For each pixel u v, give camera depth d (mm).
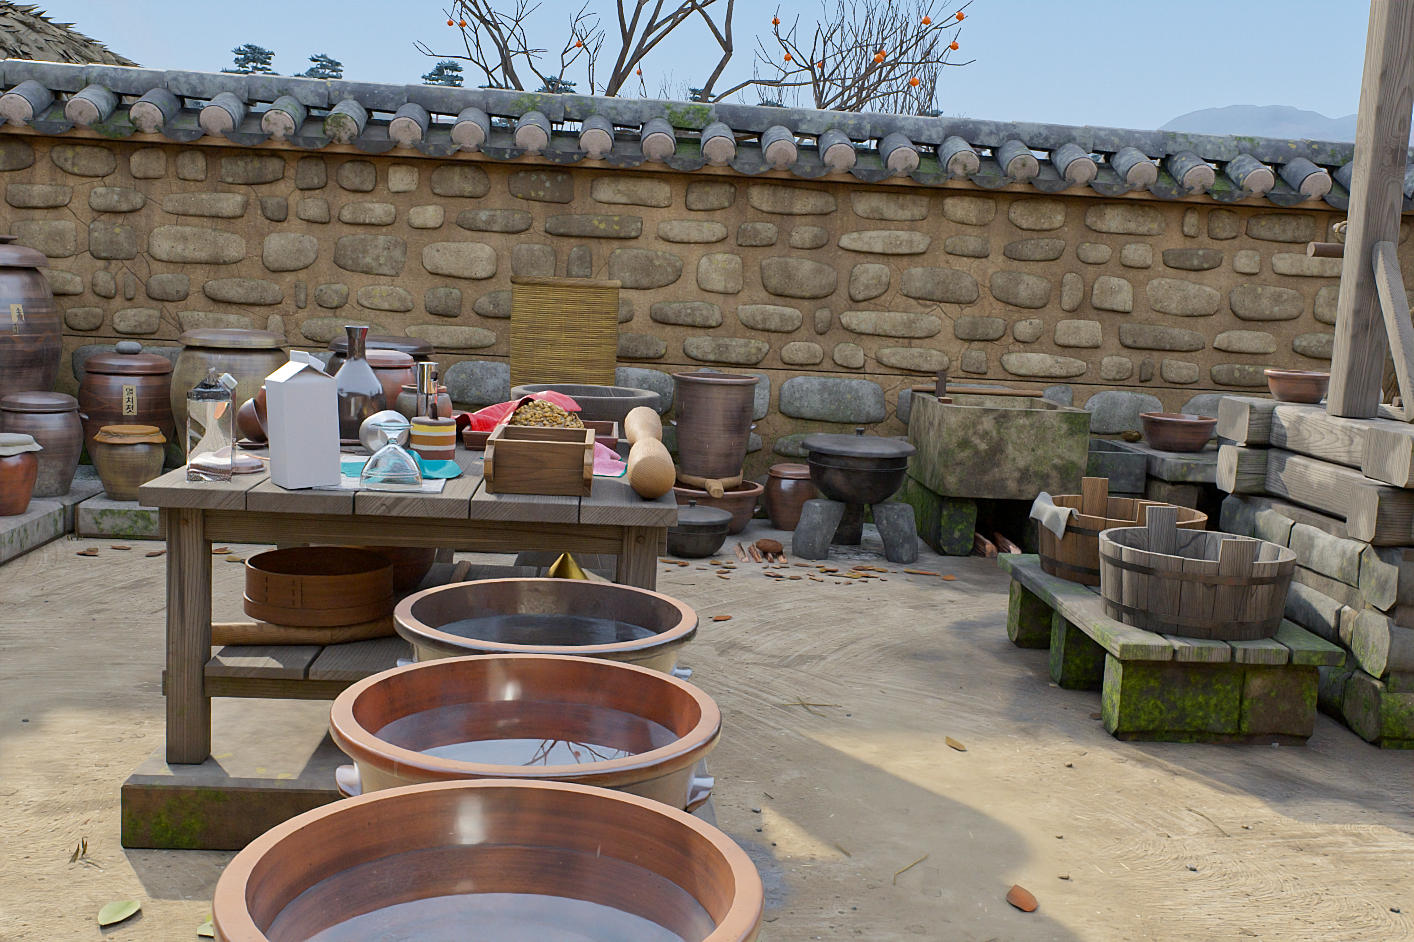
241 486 2283
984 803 2695
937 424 5154
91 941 1981
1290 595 3579
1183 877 2398
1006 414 5049
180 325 5504
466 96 5512
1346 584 3331
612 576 3425
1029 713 3287
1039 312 5727
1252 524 3804
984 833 2546
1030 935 2152
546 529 2346
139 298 5479
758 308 5631
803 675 3505
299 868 1150
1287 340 5813
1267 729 3129
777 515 5503
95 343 5476
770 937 2100
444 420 2669
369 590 2481
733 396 5262
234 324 5501
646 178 5539
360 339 2859
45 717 2903
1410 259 5801
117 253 5439
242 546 4688
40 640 3460
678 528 4820
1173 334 5764
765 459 5718
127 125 5360
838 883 2302
